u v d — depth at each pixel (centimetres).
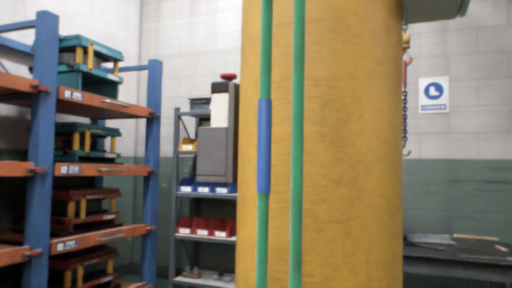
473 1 299.4
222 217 366.5
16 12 285.1
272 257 56.4
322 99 55.1
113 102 266.7
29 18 294.8
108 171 270.6
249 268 59.7
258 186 49.3
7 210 278.7
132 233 293.7
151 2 411.1
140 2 415.1
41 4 304.3
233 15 374.6
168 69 398.3
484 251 238.4
